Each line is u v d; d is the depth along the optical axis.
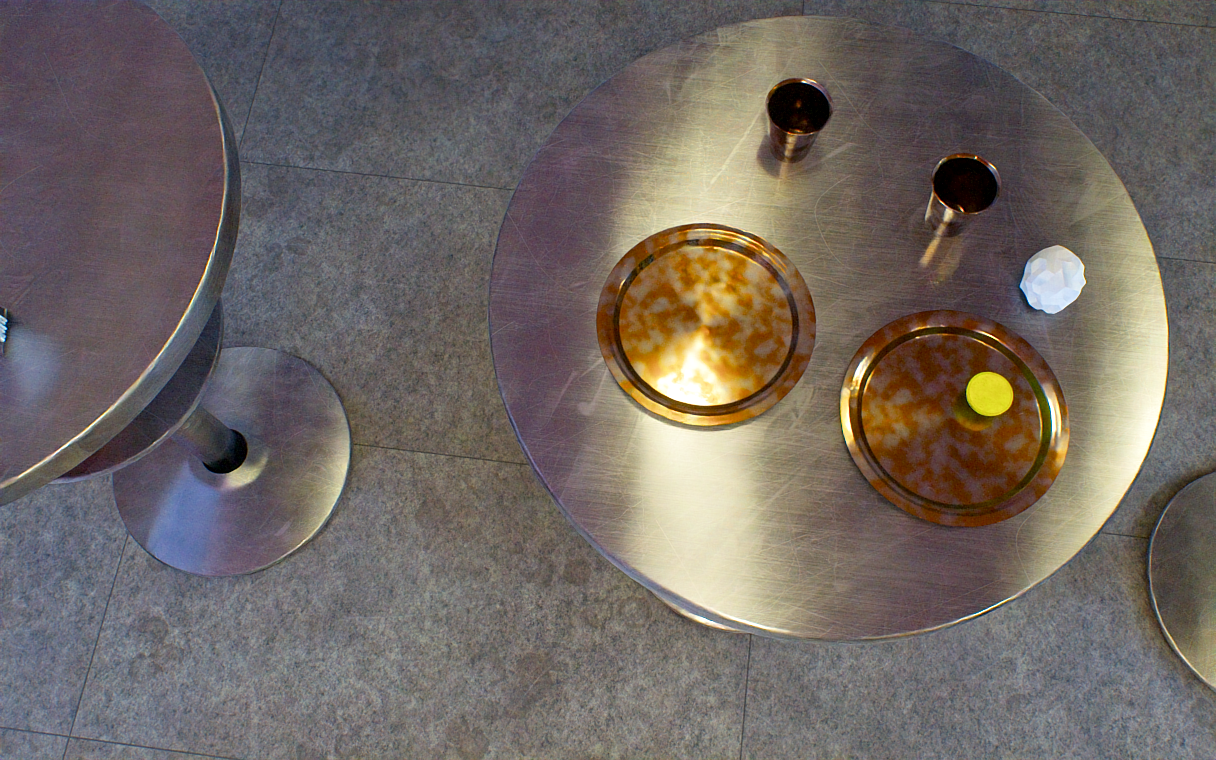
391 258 2.223
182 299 1.096
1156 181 2.263
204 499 2.012
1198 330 2.145
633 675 1.928
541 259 1.107
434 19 2.430
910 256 1.103
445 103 2.352
